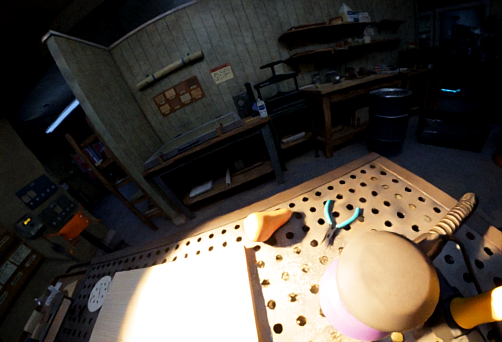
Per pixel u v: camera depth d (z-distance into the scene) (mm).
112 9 908
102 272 356
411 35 1559
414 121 1731
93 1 741
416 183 262
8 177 709
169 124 1814
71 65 673
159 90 1562
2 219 566
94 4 764
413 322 54
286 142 1861
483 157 758
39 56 754
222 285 238
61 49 569
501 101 735
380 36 1574
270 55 1609
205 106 1802
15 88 782
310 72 1802
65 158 3402
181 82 1570
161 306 222
